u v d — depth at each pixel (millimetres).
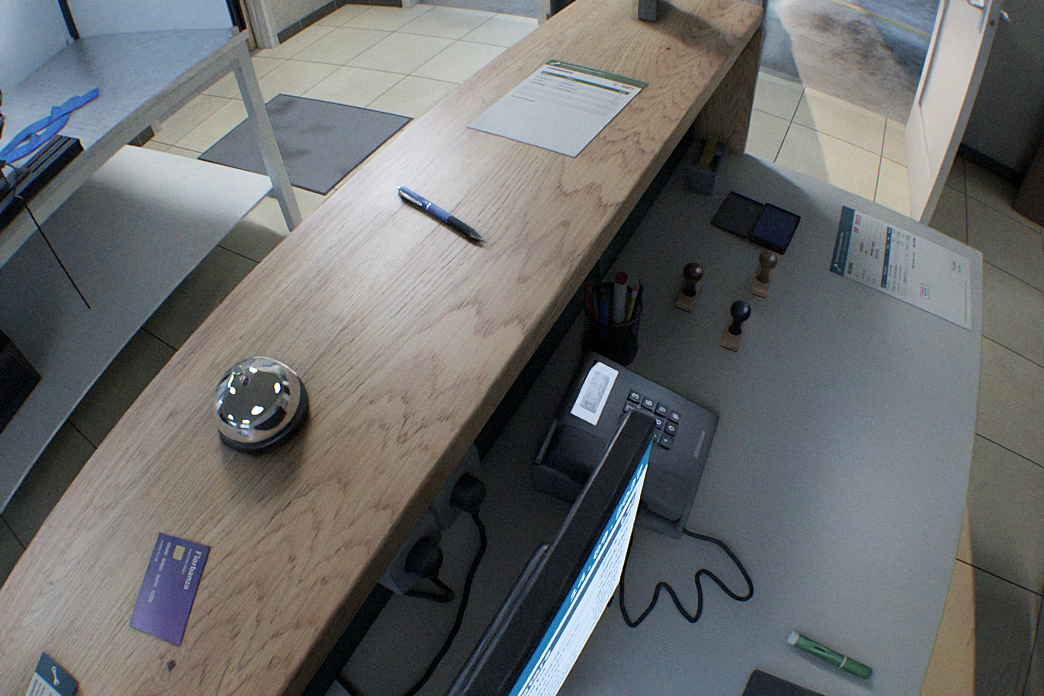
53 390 1670
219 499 487
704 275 1058
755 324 993
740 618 732
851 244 1094
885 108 2776
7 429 1591
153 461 510
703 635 724
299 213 2265
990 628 1327
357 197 696
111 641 412
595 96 794
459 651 731
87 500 488
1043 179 2089
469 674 387
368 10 3653
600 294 921
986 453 1639
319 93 2990
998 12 1327
